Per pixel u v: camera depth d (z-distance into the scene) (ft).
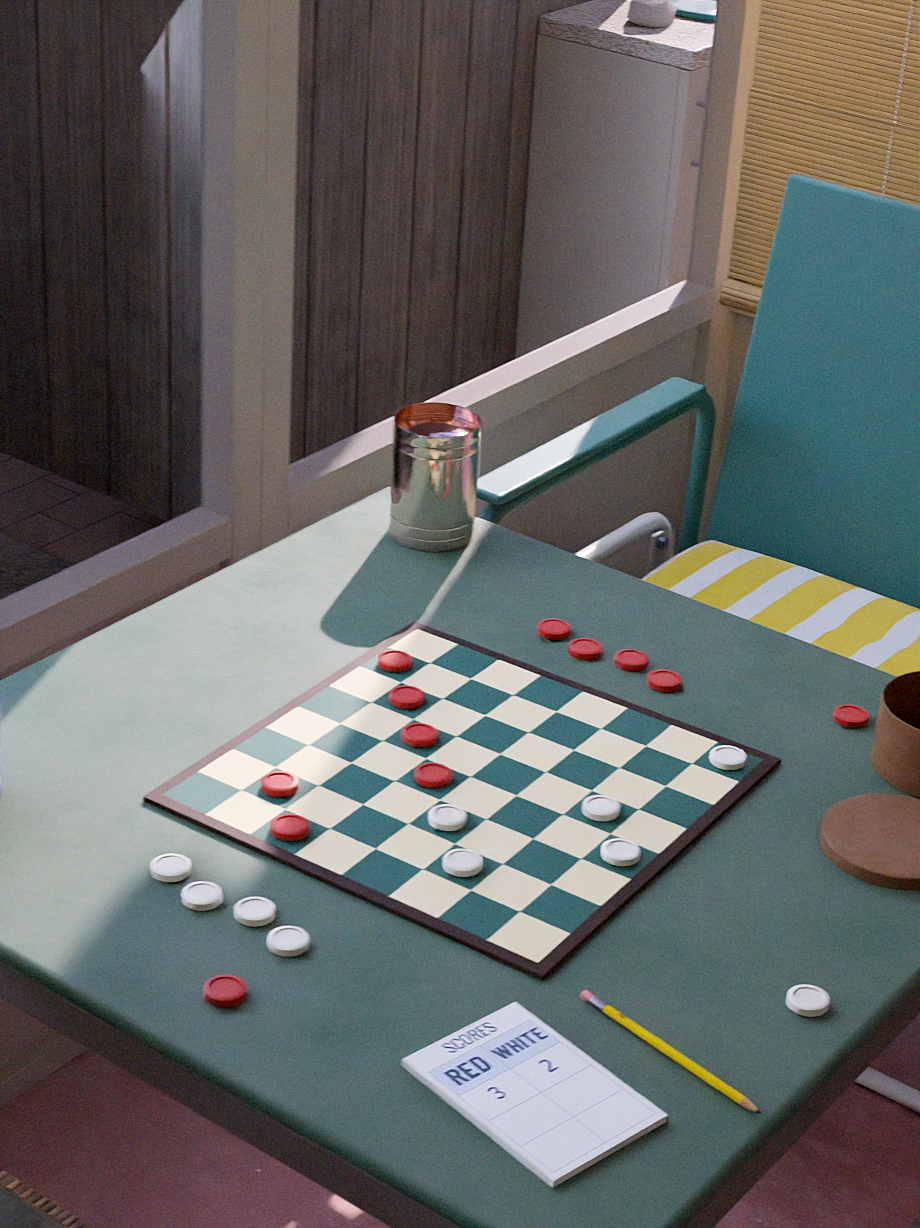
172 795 6.381
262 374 8.551
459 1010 5.640
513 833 6.306
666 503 11.673
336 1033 5.537
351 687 6.953
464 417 7.852
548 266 13.131
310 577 7.601
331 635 7.263
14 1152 8.528
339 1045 5.498
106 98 11.453
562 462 9.199
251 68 7.937
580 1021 5.627
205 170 8.137
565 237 12.985
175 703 6.847
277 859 6.151
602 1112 5.306
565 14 12.601
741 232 10.748
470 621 7.394
